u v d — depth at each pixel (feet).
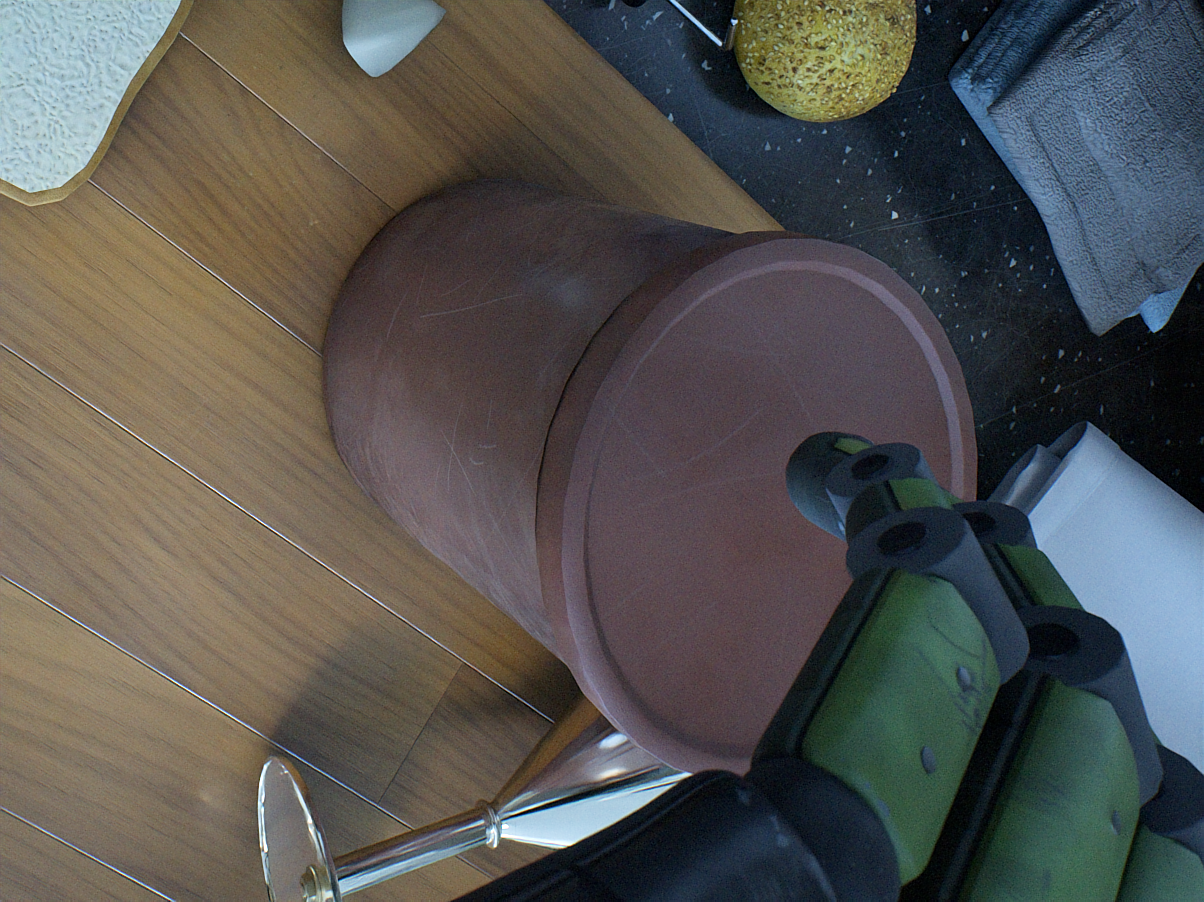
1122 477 1.432
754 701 0.822
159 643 1.074
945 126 1.621
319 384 1.137
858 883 0.336
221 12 1.105
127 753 1.061
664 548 0.795
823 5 1.395
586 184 1.257
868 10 1.412
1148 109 1.565
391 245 1.117
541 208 1.043
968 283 1.634
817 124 1.534
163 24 1.040
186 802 1.081
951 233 1.623
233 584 1.101
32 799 1.029
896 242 1.584
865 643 0.400
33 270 1.036
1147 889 0.435
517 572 0.836
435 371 0.950
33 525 1.033
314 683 1.131
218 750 1.094
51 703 1.037
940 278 1.614
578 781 1.087
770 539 0.829
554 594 0.770
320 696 1.133
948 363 0.890
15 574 1.027
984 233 1.647
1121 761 0.426
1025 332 1.675
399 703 1.165
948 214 1.621
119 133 1.067
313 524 1.133
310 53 1.139
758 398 0.827
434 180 1.188
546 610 0.784
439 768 1.180
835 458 0.536
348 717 1.144
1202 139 1.606
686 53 1.456
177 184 1.087
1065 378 1.705
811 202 1.528
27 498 1.031
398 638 1.165
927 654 0.394
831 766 0.361
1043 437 1.686
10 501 1.026
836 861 0.338
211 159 1.099
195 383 1.090
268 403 1.117
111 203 1.063
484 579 0.906
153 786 1.070
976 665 0.405
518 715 1.216
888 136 1.581
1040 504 1.440
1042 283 1.690
